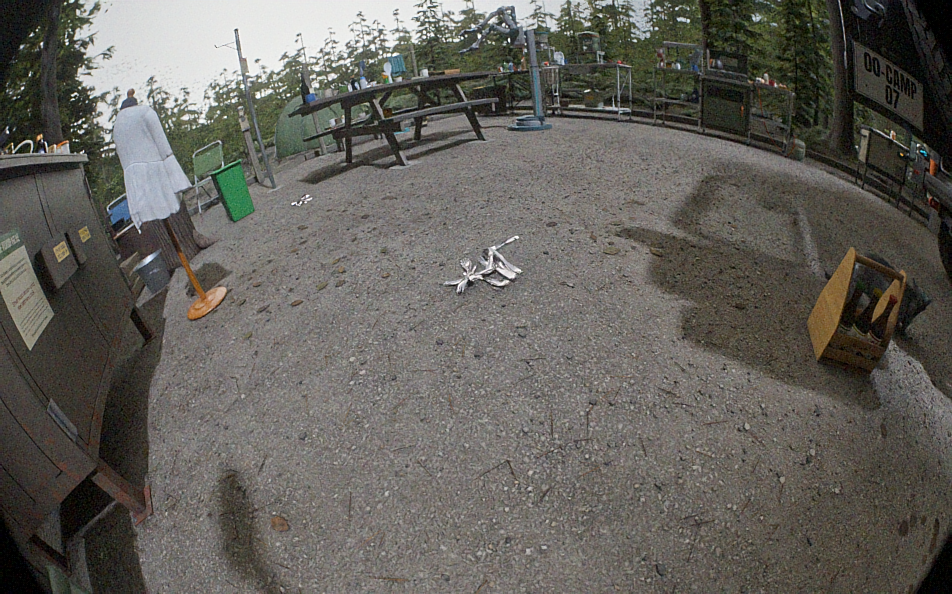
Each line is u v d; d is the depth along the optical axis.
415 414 0.645
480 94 5.311
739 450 0.445
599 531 0.406
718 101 2.751
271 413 0.666
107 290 0.665
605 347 0.726
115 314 0.683
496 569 0.381
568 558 0.380
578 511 0.441
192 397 0.713
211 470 0.522
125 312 0.776
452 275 1.061
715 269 0.908
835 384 0.458
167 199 0.822
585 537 0.403
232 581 0.320
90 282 0.543
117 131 0.558
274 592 0.325
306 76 3.727
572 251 1.093
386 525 0.453
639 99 5.736
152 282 1.407
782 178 1.753
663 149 2.365
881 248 0.845
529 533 0.425
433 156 2.756
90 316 0.497
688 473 0.445
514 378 0.693
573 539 0.404
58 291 0.334
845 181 1.897
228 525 0.419
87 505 0.299
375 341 0.844
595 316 0.816
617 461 0.500
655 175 1.732
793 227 1.096
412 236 1.356
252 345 0.889
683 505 0.402
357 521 0.458
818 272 0.802
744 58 2.387
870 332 0.405
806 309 0.678
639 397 0.600
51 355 0.249
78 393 0.320
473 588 0.358
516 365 0.717
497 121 4.575
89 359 0.425
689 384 0.596
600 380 0.653
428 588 0.361
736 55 2.445
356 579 0.367
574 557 0.379
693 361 0.642
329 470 0.544
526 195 1.595
